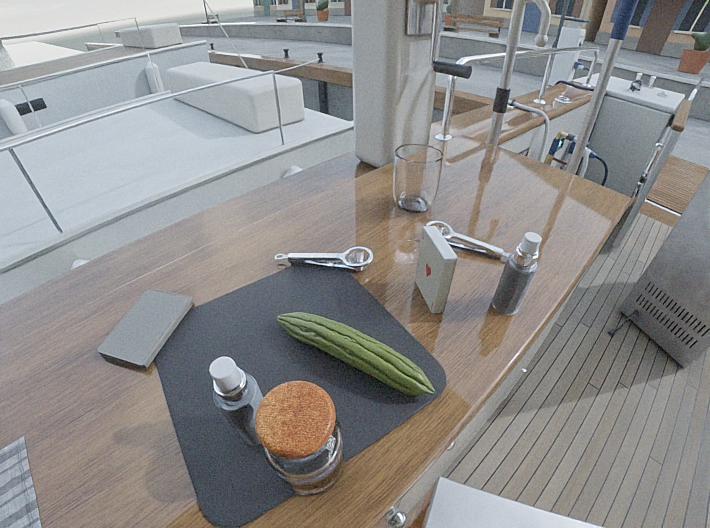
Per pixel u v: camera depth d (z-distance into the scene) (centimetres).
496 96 78.6
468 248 49.8
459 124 111.3
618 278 167.1
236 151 274.4
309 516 25.2
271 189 78.1
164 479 27.0
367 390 33.5
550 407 116.8
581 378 124.7
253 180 268.4
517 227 54.5
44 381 34.0
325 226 55.5
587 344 136.8
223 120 342.9
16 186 253.9
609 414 112.4
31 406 31.6
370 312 41.2
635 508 87.7
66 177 258.4
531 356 91.1
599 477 96.3
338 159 89.8
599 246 50.9
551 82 379.7
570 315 149.5
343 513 25.3
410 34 61.2
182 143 297.0
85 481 26.4
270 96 291.0
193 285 45.7
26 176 157.9
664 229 201.9
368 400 32.7
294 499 26.2
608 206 59.8
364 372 35.0
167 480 27.0
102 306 42.9
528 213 57.7
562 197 62.1
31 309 50.6
